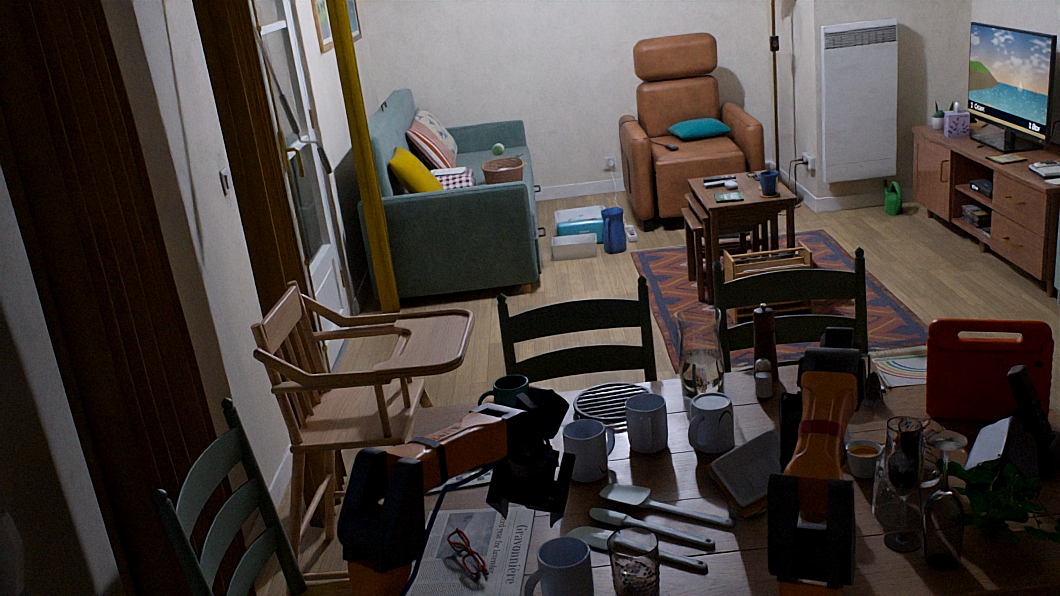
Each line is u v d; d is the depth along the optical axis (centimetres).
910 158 581.9
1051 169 423.4
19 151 166.9
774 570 109.6
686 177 576.1
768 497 107.7
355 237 534.1
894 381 210.6
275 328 256.0
